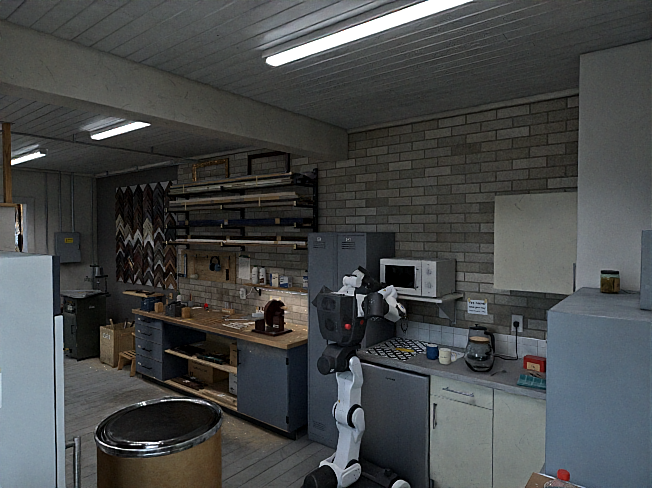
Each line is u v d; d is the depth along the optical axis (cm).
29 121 366.1
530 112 297.9
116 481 180.9
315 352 365.0
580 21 190.1
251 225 436.3
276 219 428.2
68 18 187.7
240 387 400.7
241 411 400.5
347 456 272.0
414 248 355.0
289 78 261.6
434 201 343.2
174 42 211.8
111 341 565.8
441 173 339.1
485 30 198.8
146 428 198.0
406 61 235.1
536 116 295.6
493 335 293.2
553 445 159.0
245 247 485.4
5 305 123.7
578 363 153.4
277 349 369.3
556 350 157.7
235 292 497.8
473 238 324.4
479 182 320.7
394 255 365.6
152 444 183.9
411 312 357.9
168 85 251.7
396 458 298.8
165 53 224.4
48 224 658.7
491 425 261.7
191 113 264.2
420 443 287.1
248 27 195.8
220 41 210.3
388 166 368.6
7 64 190.2
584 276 226.3
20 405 127.0
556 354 157.7
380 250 347.4
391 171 366.9
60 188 667.7
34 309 129.4
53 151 504.8
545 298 294.4
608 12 182.5
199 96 268.5
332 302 276.5
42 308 131.1
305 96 296.6
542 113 293.2
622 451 145.8
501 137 310.2
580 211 226.8
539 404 244.7
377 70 248.4
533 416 246.8
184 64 239.6
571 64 239.6
